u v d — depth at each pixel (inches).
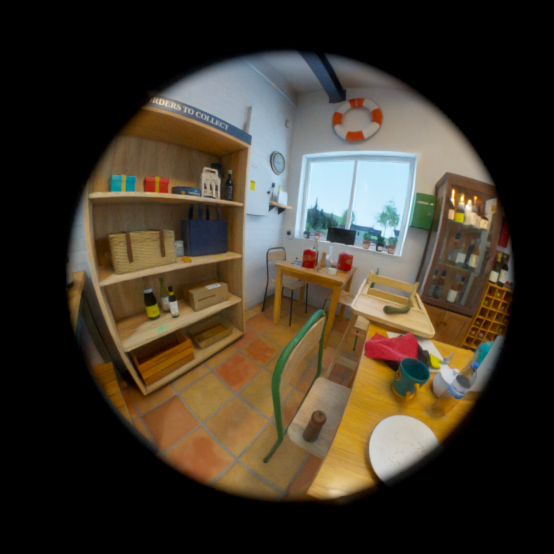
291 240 89.74
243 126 48.75
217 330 57.24
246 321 70.91
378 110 47.14
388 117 48.46
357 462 7.74
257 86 44.77
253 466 21.50
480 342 38.87
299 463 22.99
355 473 6.92
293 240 89.04
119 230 28.34
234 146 37.87
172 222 39.98
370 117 52.40
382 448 8.31
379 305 30.79
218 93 35.16
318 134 67.00
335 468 7.48
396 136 49.83
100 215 23.31
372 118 50.22
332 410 21.32
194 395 34.70
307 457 24.35
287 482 18.92
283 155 72.63
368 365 17.73
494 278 34.44
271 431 29.64
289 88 58.32
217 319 60.71
